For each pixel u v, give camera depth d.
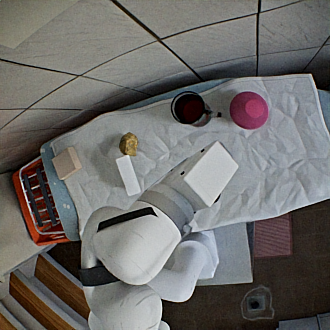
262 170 0.512
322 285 1.419
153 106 0.534
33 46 0.213
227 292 1.662
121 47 0.298
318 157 0.458
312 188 0.478
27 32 0.184
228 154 0.314
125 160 0.554
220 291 1.677
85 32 0.225
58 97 0.429
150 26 0.253
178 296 0.595
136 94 0.603
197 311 1.802
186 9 0.223
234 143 0.511
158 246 0.275
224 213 0.570
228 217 0.569
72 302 1.856
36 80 0.307
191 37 0.311
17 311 1.568
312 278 1.428
